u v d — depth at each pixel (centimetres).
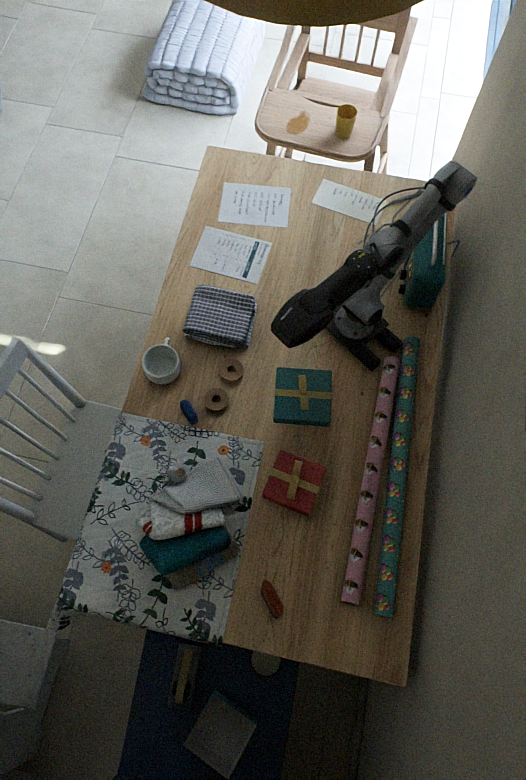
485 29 321.7
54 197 278.2
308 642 133.0
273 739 152.2
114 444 150.8
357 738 181.9
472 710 97.3
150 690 156.6
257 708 154.9
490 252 142.0
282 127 193.6
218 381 158.1
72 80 308.2
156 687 156.9
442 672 116.4
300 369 148.4
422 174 282.8
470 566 111.9
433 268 153.6
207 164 187.6
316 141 191.1
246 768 149.7
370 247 132.9
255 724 150.1
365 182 184.5
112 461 149.1
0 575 211.7
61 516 174.5
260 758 150.6
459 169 132.3
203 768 149.8
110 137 292.7
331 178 185.2
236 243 175.6
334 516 143.9
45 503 176.0
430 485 155.9
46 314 253.5
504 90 161.4
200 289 161.3
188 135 293.0
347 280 128.3
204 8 291.2
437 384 171.2
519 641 84.5
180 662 156.4
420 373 158.8
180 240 176.2
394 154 287.7
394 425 150.9
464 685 103.0
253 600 136.5
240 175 185.8
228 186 184.0
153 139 292.1
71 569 138.9
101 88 305.8
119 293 257.5
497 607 94.9
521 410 101.1
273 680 157.4
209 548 134.7
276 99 198.4
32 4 330.8
